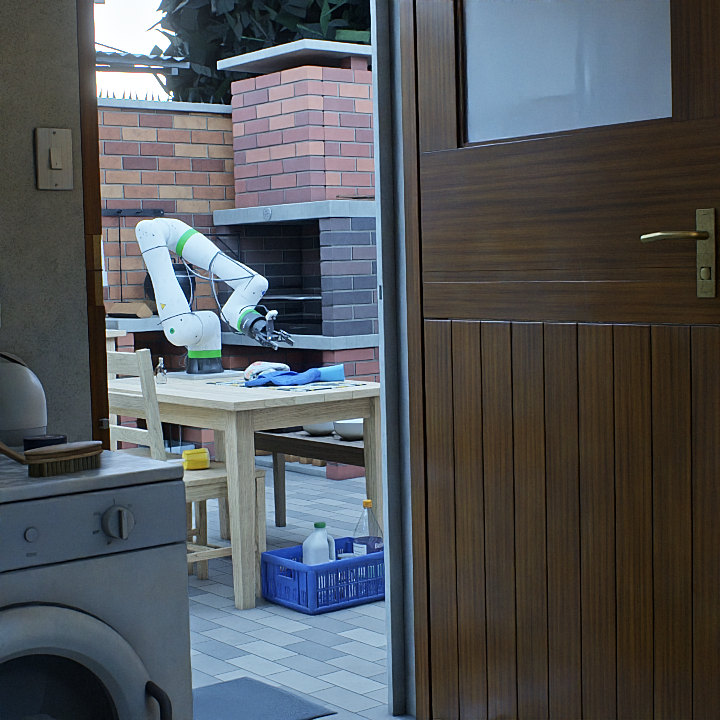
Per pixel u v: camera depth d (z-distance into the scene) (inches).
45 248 100.28
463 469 120.94
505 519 117.07
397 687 134.21
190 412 185.88
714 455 99.14
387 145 130.80
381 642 160.65
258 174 300.10
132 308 288.20
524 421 114.50
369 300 286.40
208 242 212.73
